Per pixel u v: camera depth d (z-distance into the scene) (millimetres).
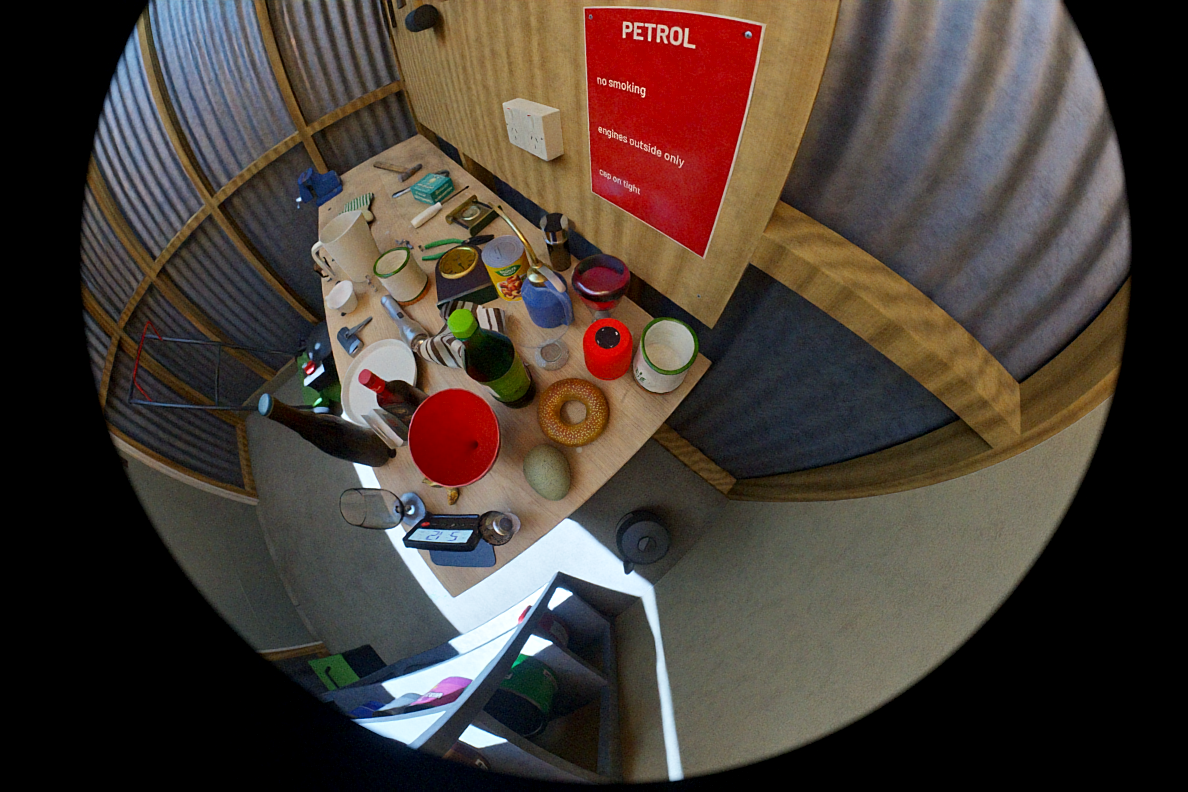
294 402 1026
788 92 177
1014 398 94
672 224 355
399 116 1170
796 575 282
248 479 563
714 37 188
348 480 832
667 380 364
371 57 897
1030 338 94
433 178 769
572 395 393
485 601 589
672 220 351
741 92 203
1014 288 113
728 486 903
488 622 480
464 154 832
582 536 826
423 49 630
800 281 262
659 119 280
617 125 326
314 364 925
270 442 810
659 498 927
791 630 159
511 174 632
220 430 581
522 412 398
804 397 463
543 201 587
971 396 129
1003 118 78
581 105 351
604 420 368
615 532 796
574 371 445
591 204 466
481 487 317
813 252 252
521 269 491
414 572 616
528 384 360
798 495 485
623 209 409
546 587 566
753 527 581
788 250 257
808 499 461
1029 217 81
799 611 190
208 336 595
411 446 258
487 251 484
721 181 270
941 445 194
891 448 307
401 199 784
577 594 651
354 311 507
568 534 830
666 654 267
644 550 604
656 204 356
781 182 225
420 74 755
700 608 386
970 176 132
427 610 497
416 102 963
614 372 400
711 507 882
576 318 512
